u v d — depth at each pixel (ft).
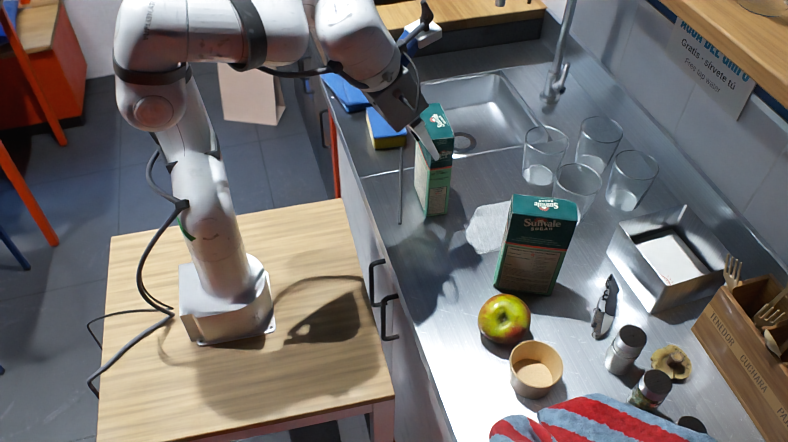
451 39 4.537
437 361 2.828
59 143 8.494
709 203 3.261
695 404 2.656
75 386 6.023
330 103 4.168
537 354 2.774
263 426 2.944
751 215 3.033
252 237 3.687
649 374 2.479
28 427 5.721
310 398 2.977
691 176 3.360
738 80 2.903
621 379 2.749
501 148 3.840
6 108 8.208
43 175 8.156
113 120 8.951
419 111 2.708
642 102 3.722
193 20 1.986
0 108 8.181
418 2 4.594
